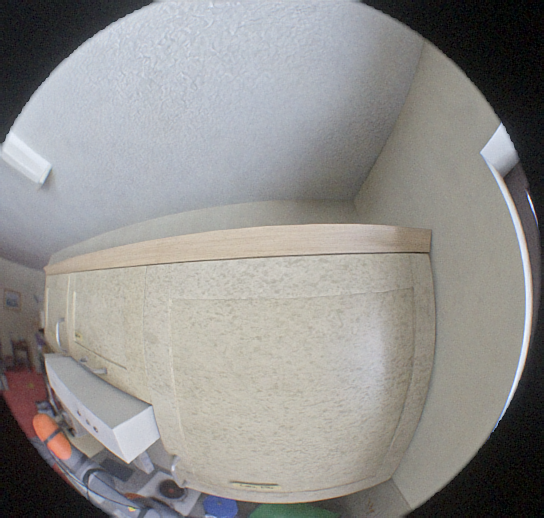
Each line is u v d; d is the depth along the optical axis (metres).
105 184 0.428
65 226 0.595
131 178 0.446
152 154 0.373
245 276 0.288
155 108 0.231
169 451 0.219
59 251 0.938
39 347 0.569
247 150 0.415
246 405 0.245
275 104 0.268
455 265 0.171
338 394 0.229
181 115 0.273
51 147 0.142
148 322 0.294
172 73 0.155
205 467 0.209
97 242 0.806
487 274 0.090
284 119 0.310
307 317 0.267
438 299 0.219
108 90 0.121
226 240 0.287
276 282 0.279
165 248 0.305
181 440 0.228
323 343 0.254
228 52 0.133
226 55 0.140
